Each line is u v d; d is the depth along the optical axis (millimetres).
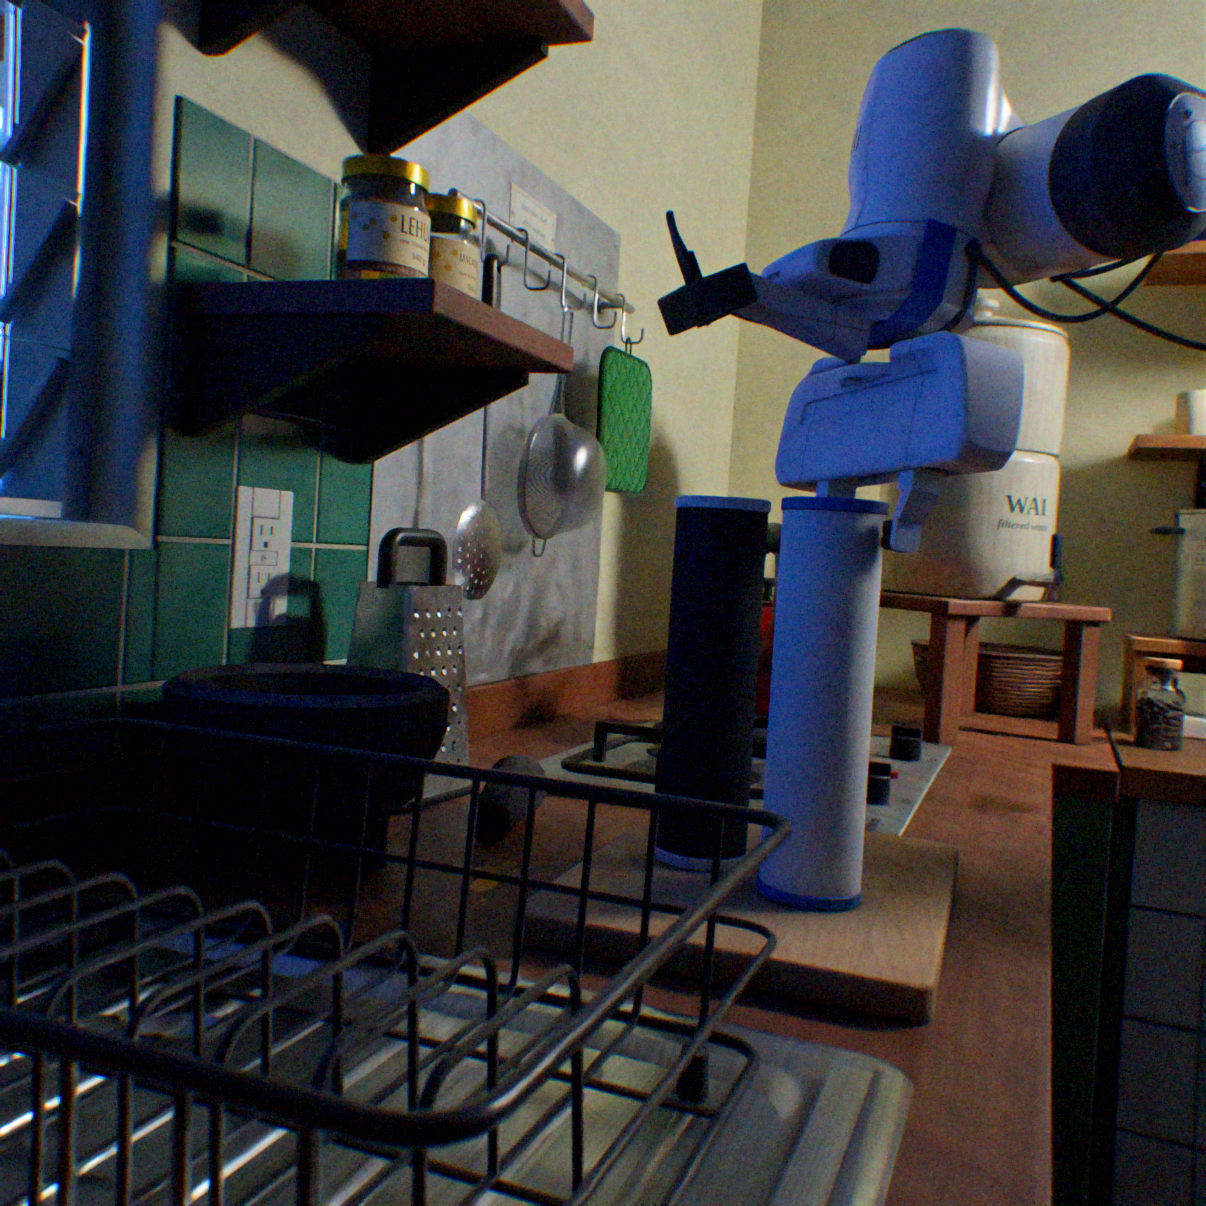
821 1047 524
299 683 859
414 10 940
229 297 820
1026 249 718
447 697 782
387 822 760
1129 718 1720
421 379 1015
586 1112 466
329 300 789
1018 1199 418
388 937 368
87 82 802
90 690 778
